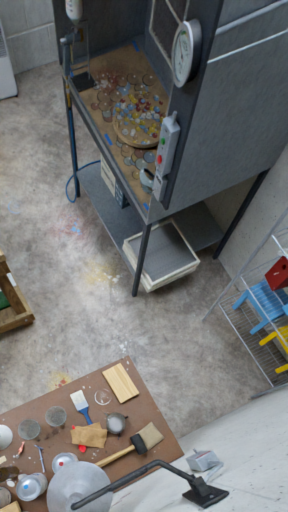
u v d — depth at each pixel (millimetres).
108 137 1753
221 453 938
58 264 2473
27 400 2205
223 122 1345
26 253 2480
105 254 2516
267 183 1880
